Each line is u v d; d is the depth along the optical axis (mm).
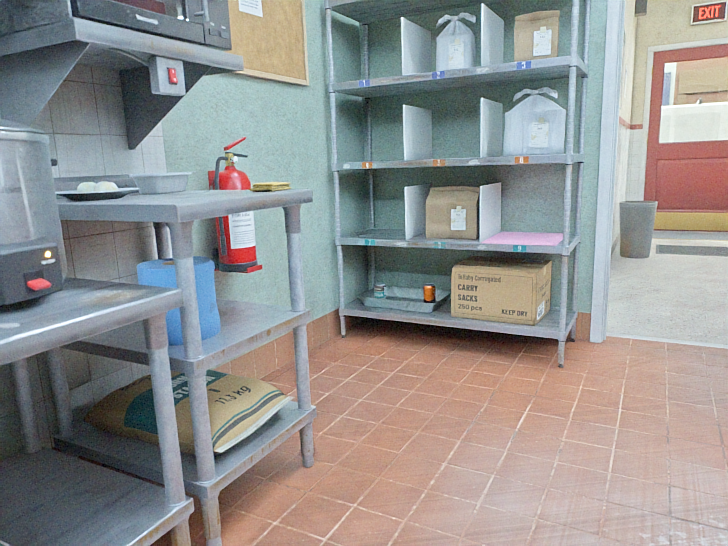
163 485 1685
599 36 2528
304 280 2754
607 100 2553
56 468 1423
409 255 3209
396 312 2867
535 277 2501
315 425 2029
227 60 1561
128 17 1283
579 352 2669
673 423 1942
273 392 1652
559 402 2140
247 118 2296
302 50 2584
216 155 2150
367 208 3277
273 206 1436
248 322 1541
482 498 1561
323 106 2802
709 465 1678
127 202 1266
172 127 1948
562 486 1600
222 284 2229
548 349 2726
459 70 2427
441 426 1984
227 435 1444
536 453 1782
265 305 1721
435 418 2047
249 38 2252
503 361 2591
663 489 1567
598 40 2533
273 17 2379
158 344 1163
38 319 968
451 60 2554
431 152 2968
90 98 1663
